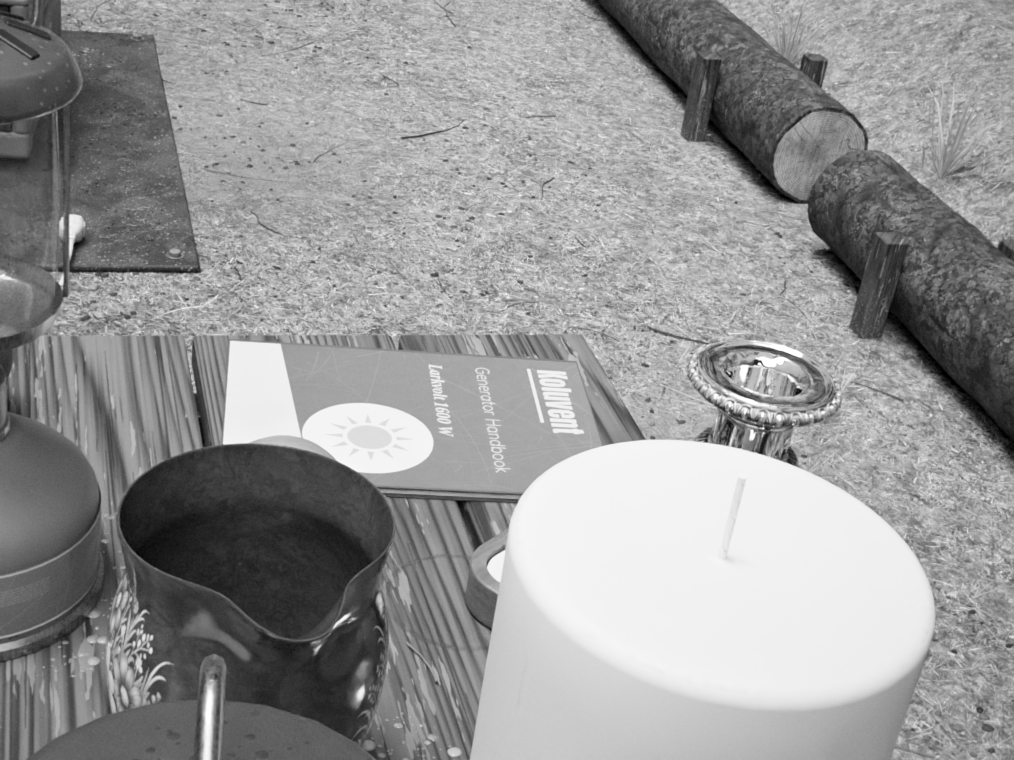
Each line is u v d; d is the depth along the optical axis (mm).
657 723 324
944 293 2278
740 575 356
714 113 3070
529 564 345
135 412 802
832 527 375
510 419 836
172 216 2427
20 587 616
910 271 2356
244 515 584
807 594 352
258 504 580
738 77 2987
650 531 365
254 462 574
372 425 811
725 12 3247
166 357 855
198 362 856
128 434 784
